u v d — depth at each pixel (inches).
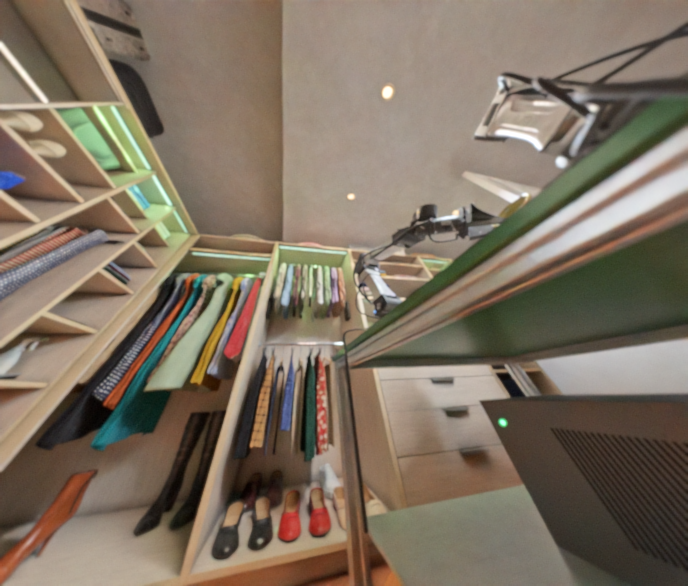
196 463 40.69
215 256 61.74
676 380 41.48
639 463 12.26
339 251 74.57
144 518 29.61
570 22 36.81
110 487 36.47
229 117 55.20
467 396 40.84
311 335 67.55
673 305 15.17
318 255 76.06
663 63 42.26
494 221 17.82
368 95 44.44
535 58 40.67
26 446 38.19
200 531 22.96
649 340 23.13
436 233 21.60
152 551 24.49
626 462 12.71
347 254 74.82
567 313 15.61
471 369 45.78
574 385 56.05
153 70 46.74
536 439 17.24
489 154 57.08
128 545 25.78
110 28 32.41
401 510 21.00
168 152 62.12
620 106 7.41
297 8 34.02
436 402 38.77
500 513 19.59
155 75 47.46
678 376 41.31
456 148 55.20
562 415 15.84
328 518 27.67
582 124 8.41
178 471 35.71
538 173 63.00
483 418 38.19
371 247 83.76
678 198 4.32
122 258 45.96
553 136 9.57
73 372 31.66
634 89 3.59
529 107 11.36
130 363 37.90
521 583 12.59
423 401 38.45
